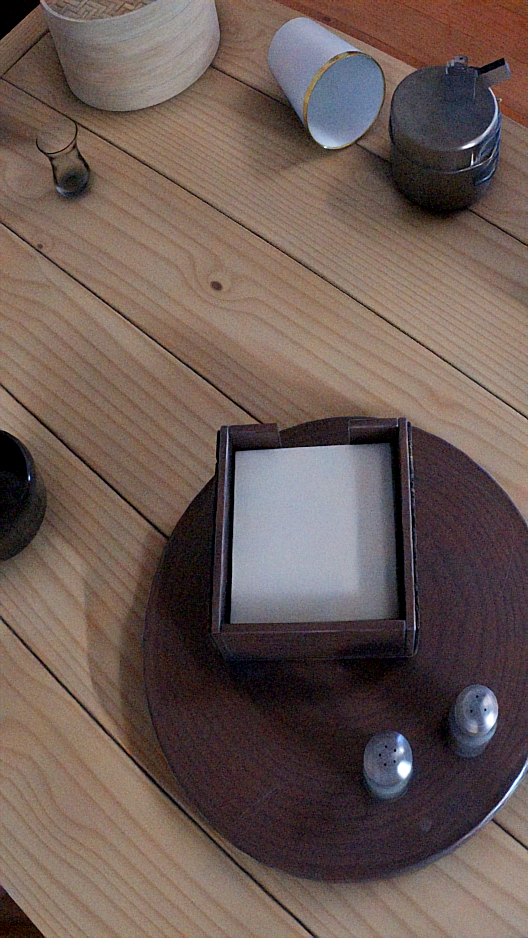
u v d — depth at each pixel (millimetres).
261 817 773
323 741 794
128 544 946
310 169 1130
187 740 812
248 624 769
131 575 931
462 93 1002
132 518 958
